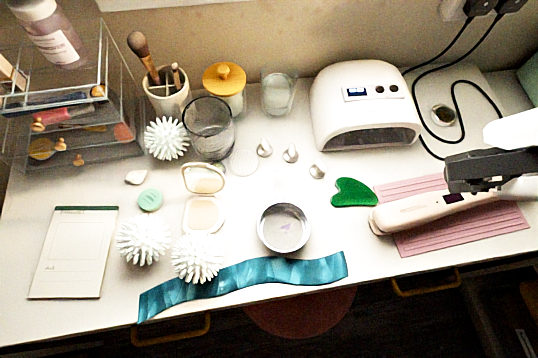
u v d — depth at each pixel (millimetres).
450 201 484
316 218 522
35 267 473
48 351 798
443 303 1178
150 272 476
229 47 567
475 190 222
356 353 1096
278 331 716
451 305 1176
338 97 534
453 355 1104
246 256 491
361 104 520
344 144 581
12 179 535
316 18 542
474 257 503
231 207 526
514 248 511
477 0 502
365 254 499
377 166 570
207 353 1081
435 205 481
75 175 542
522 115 152
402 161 576
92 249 480
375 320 1145
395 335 1125
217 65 544
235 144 580
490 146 597
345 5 528
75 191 529
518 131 153
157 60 566
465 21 551
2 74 385
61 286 456
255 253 494
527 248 512
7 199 519
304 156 574
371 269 489
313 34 572
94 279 462
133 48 461
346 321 1140
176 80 479
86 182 537
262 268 483
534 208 544
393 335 1125
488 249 509
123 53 540
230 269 480
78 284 458
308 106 624
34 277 460
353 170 564
